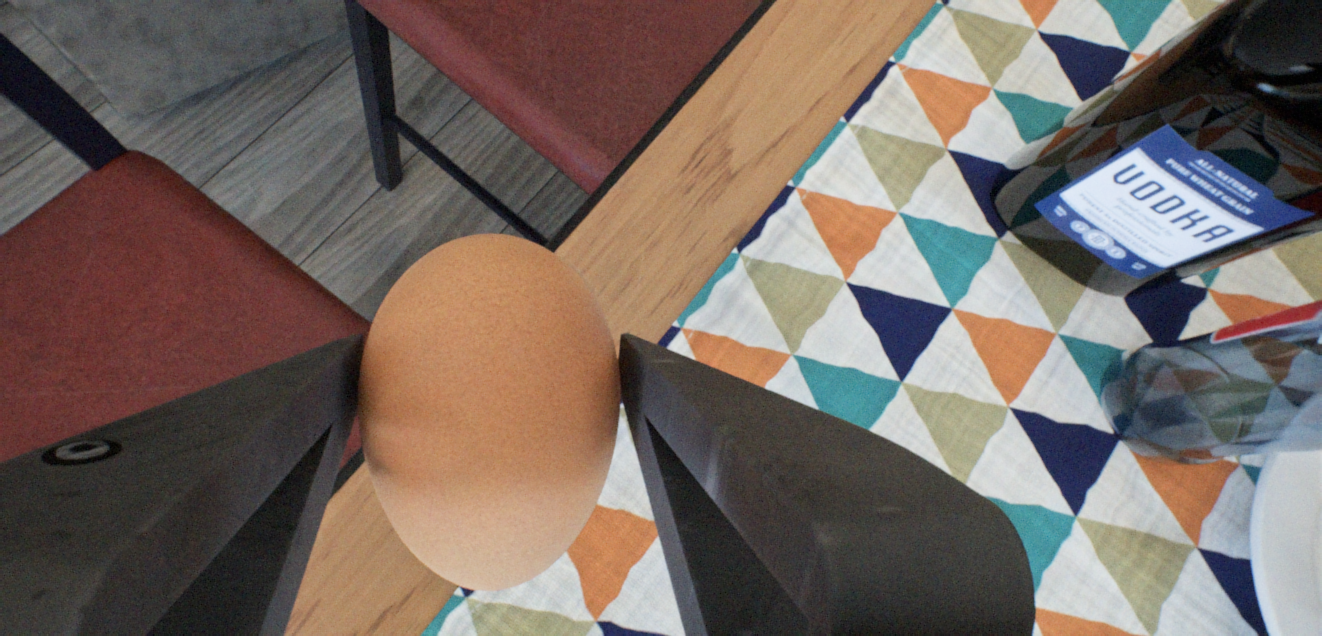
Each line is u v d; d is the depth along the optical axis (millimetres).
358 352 136
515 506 121
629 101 610
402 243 1037
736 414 104
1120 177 249
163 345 513
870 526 77
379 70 764
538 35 613
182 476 81
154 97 973
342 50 1095
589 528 250
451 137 1086
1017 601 76
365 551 240
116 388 503
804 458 91
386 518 243
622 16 629
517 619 240
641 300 274
